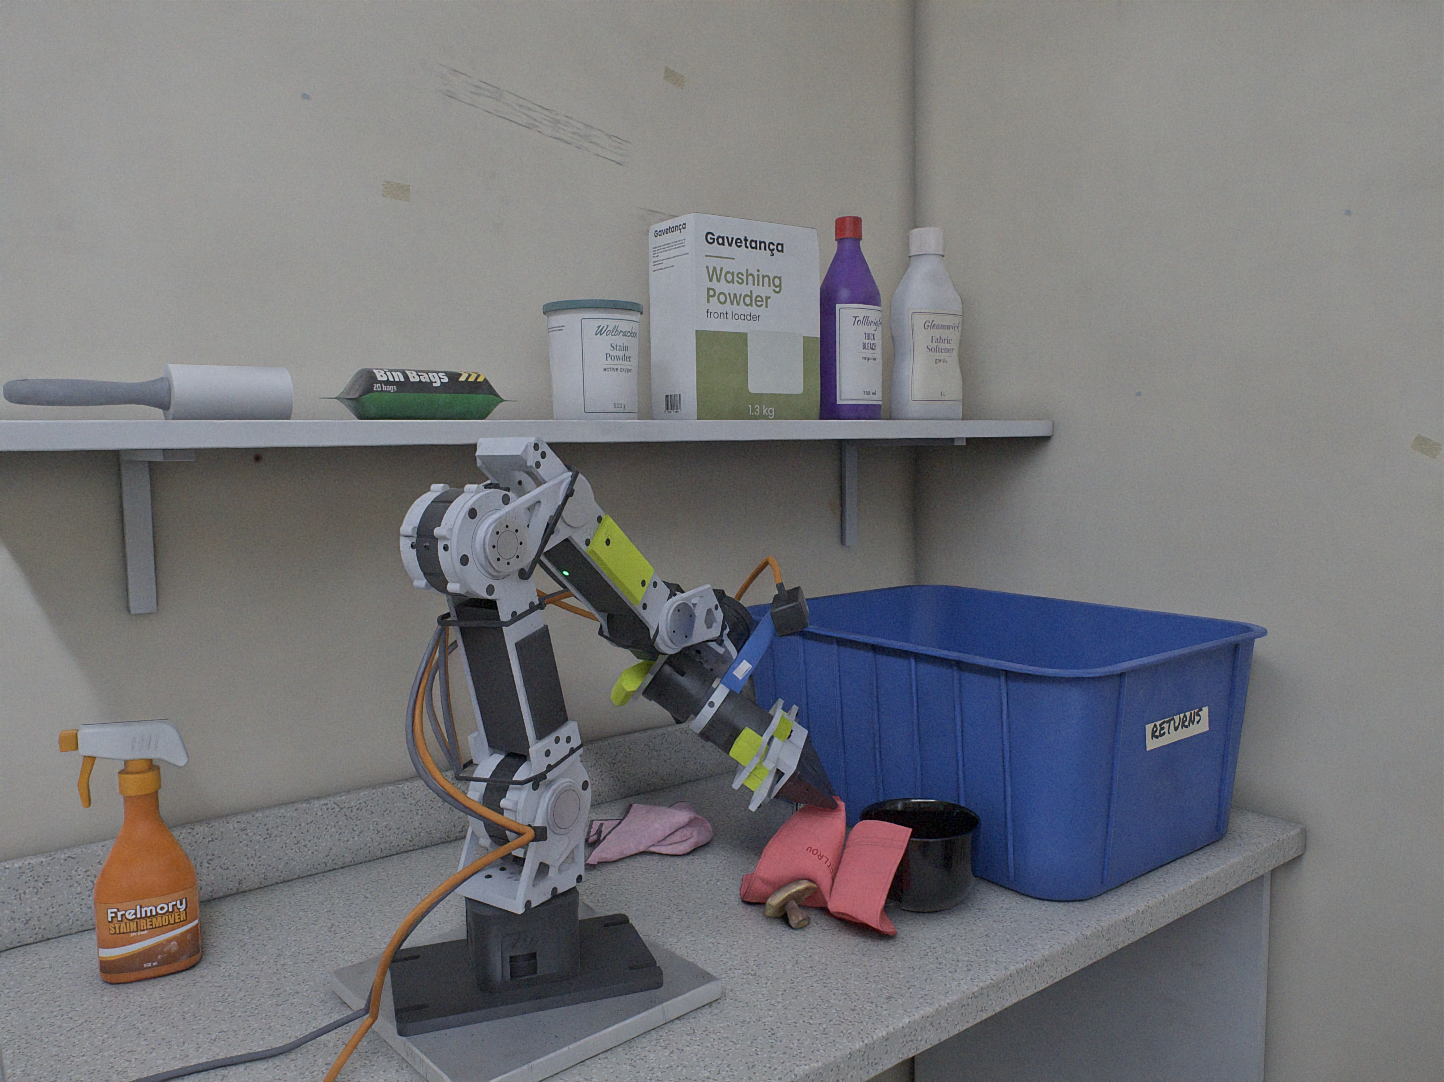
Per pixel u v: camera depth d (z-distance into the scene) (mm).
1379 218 1165
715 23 1438
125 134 1029
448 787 828
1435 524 1141
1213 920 1347
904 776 1192
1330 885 1250
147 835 932
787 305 1295
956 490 1659
